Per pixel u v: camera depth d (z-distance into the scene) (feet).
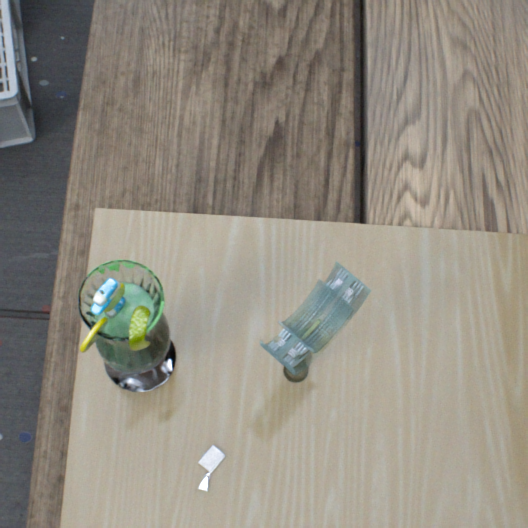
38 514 2.125
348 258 2.385
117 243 2.367
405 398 2.262
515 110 2.585
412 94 2.583
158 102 2.531
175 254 2.364
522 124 2.569
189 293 2.329
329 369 2.278
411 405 2.256
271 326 2.310
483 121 2.565
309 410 2.239
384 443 2.220
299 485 2.174
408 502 2.171
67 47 5.025
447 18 2.685
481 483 2.196
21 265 4.562
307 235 2.402
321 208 2.443
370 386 2.268
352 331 2.316
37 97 4.904
